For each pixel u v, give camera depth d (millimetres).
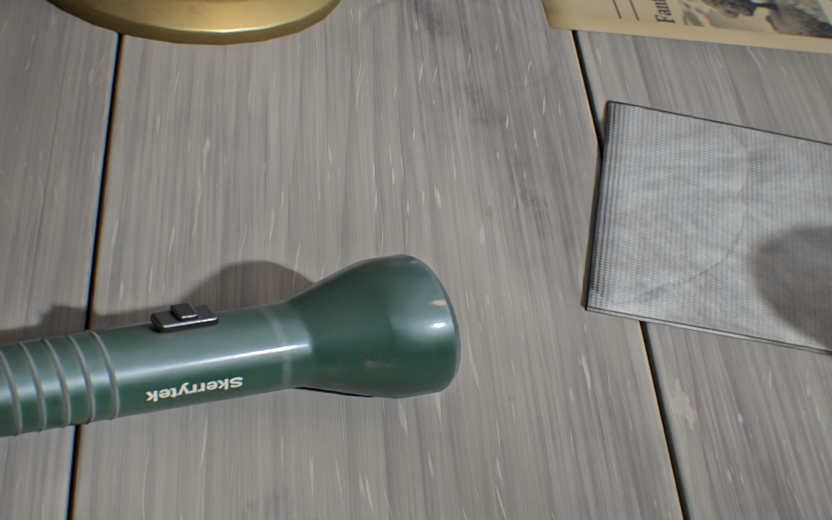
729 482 614
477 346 644
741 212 729
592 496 597
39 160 679
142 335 565
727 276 696
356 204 693
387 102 747
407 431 605
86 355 556
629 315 670
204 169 692
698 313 676
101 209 666
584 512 591
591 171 736
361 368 582
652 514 596
